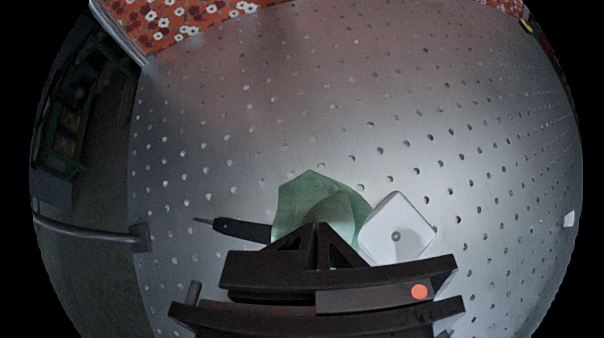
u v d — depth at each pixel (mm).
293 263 76
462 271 292
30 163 585
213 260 342
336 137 373
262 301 78
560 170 289
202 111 419
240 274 74
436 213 323
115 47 1027
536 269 252
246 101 411
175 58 482
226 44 465
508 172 320
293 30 452
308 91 402
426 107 370
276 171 369
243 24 480
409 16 438
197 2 403
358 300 64
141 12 344
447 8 445
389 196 313
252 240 325
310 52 427
